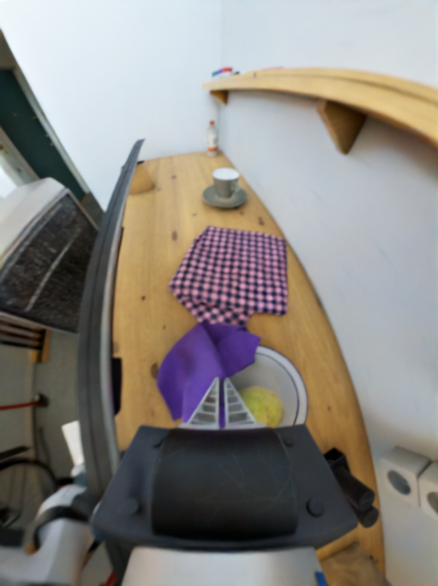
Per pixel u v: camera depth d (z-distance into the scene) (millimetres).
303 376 237
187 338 219
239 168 545
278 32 109
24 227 432
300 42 98
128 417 206
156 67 317
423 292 110
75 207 675
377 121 94
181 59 309
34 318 566
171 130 583
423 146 66
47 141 1136
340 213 205
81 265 820
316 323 279
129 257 348
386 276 155
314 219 267
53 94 258
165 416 211
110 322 191
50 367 955
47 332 1048
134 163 375
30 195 437
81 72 239
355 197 169
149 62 293
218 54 308
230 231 380
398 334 145
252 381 227
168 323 280
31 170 975
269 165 351
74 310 824
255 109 302
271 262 335
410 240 114
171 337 268
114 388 158
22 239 438
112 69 275
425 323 109
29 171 953
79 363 147
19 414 654
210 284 291
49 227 556
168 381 227
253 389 184
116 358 181
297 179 274
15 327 785
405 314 134
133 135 553
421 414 101
